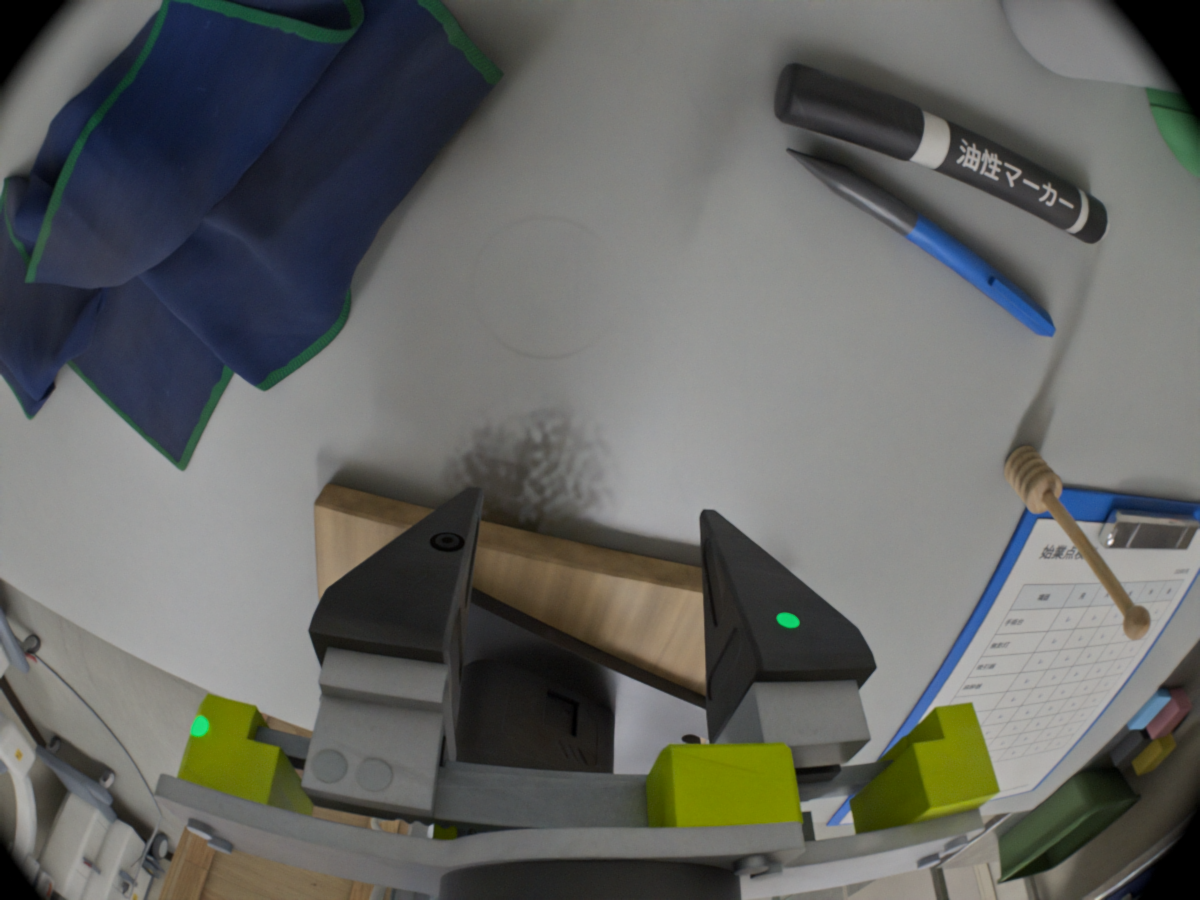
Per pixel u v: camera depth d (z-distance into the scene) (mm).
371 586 116
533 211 197
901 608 283
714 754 94
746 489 250
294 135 180
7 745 1599
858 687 116
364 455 249
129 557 294
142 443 252
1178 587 274
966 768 97
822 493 249
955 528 257
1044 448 232
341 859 88
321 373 231
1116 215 172
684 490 251
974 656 298
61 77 153
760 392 228
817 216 192
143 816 2833
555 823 94
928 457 238
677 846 80
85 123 145
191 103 165
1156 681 337
